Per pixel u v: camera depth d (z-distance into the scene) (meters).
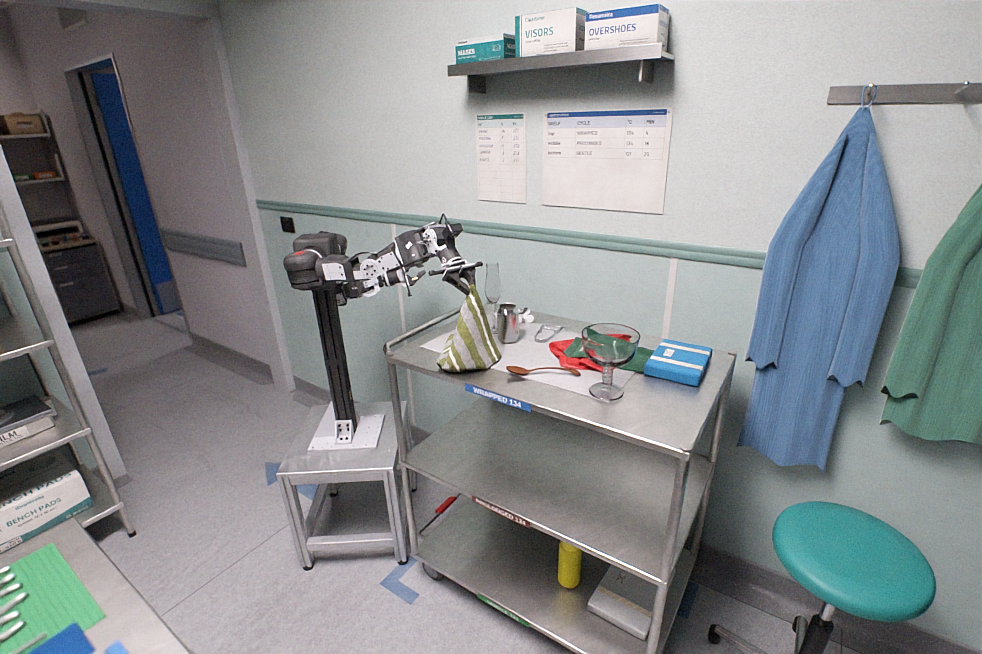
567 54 1.338
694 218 1.419
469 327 1.302
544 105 1.558
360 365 2.631
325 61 2.025
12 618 0.707
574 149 1.547
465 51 1.525
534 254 1.771
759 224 1.328
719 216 1.379
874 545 1.125
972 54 0.983
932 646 1.433
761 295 1.309
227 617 1.655
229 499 2.202
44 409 1.771
